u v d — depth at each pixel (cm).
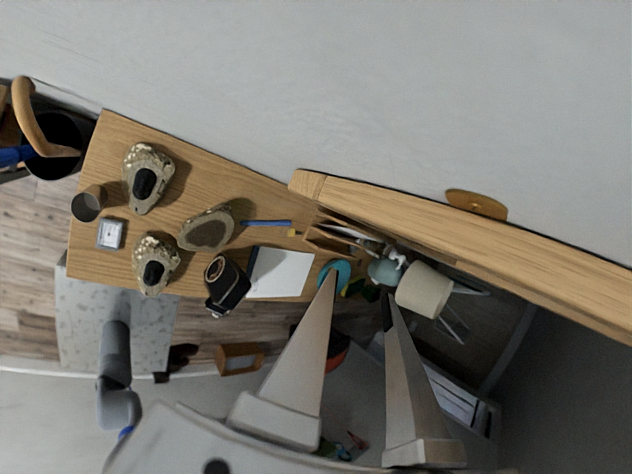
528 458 73.4
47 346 66.6
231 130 14.6
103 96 15.6
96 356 45.7
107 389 30.6
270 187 51.9
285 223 56.5
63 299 37.5
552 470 47.5
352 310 259.3
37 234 59.8
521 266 6.9
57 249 68.2
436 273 73.2
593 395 56.4
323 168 16.1
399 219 11.5
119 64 6.7
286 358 7.5
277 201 54.4
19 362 51.5
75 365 40.7
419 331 436.0
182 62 5.7
